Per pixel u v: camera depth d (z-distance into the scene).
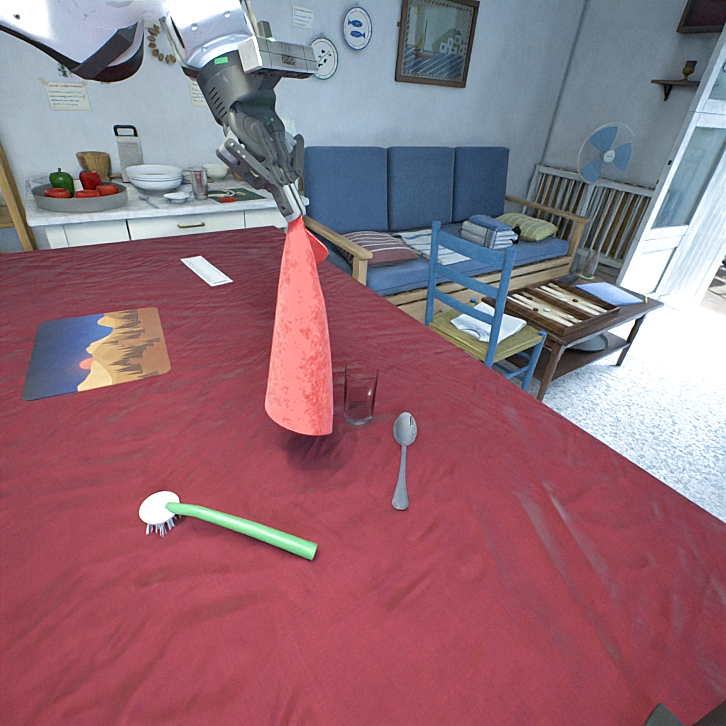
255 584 0.535
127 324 1.037
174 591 0.520
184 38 0.396
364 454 0.738
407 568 0.568
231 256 1.485
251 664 0.462
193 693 0.436
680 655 0.504
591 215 3.483
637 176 3.234
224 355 0.962
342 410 0.832
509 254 1.329
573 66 3.419
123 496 0.628
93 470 0.664
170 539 0.577
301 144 0.520
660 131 3.043
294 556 0.570
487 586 0.556
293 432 0.770
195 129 2.172
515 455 0.764
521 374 2.312
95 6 0.389
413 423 0.791
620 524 0.655
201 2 0.378
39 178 1.852
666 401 2.203
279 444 0.742
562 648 0.500
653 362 2.535
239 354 0.970
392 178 2.796
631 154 3.001
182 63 0.438
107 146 2.001
